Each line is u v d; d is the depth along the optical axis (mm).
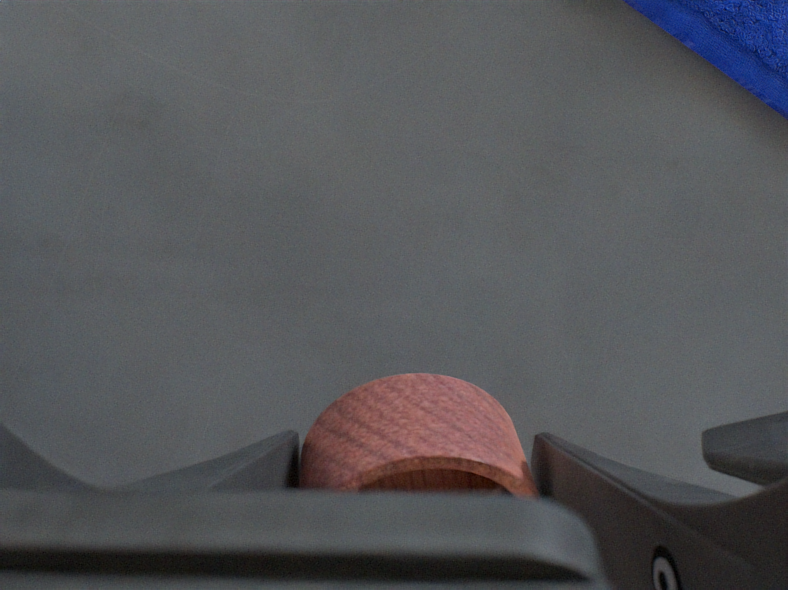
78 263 239
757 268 250
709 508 67
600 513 99
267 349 245
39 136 235
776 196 248
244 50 235
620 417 253
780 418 117
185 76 235
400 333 246
